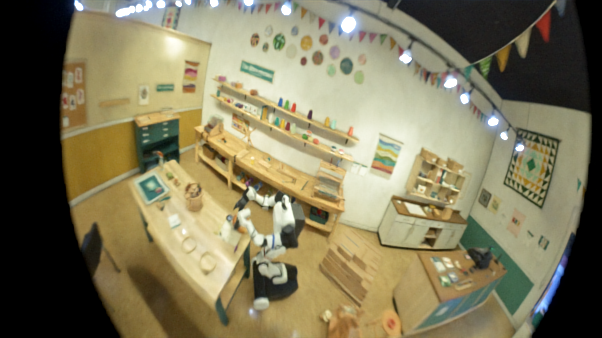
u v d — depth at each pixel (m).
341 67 2.698
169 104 1.986
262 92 2.886
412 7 2.180
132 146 1.115
